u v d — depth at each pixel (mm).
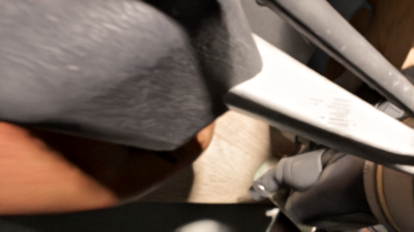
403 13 265
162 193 209
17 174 62
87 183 71
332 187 127
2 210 69
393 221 99
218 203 775
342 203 127
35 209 72
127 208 677
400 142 63
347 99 51
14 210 70
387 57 333
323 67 249
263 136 286
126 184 82
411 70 455
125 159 81
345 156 123
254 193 209
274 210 838
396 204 85
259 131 270
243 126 238
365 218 129
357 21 286
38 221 607
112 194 81
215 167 245
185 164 96
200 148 96
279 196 208
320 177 140
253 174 335
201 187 249
